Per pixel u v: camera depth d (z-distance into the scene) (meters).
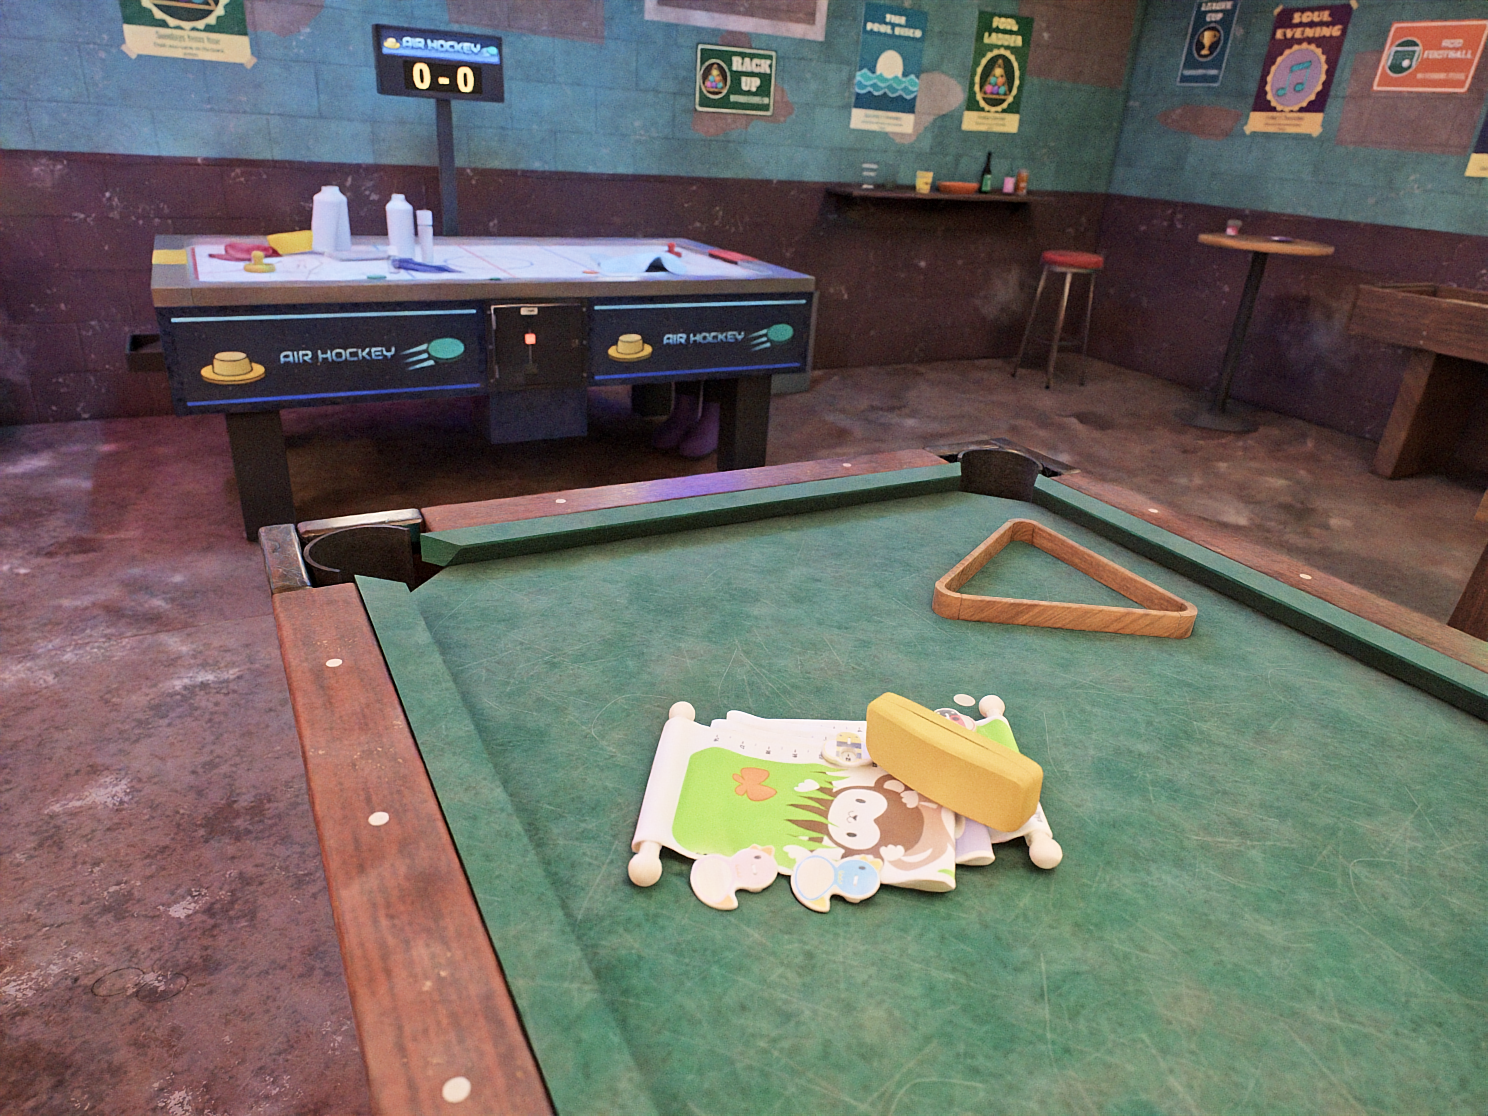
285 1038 1.435
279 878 1.726
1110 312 6.294
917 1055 0.615
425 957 0.611
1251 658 1.133
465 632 1.072
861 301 5.602
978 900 0.744
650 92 4.538
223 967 1.544
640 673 1.017
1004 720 0.931
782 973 0.668
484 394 3.114
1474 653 1.093
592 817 0.804
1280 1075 0.618
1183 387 5.844
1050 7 5.410
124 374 3.975
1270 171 5.226
